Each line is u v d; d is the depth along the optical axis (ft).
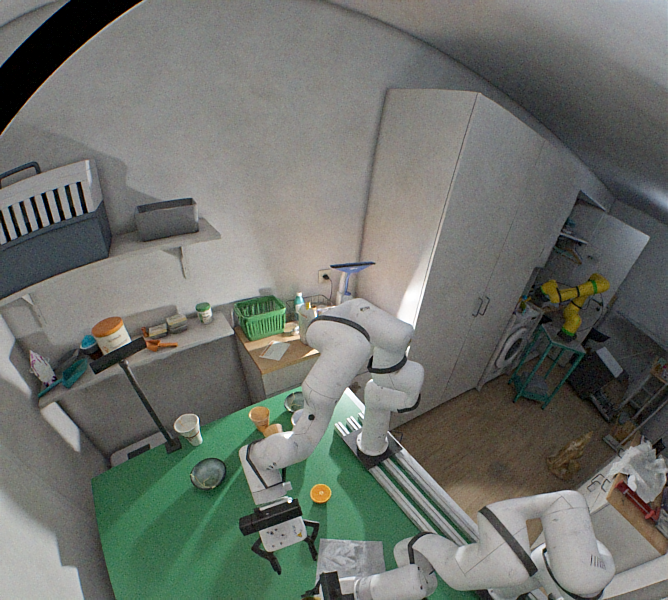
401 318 5.123
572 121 4.001
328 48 2.027
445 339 6.011
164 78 1.307
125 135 1.507
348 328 1.767
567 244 9.700
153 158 1.923
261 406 3.367
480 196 3.612
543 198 4.524
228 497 2.824
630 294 12.248
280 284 4.484
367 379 6.023
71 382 2.365
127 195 2.004
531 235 5.229
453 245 4.078
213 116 2.010
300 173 3.298
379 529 3.069
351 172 3.762
